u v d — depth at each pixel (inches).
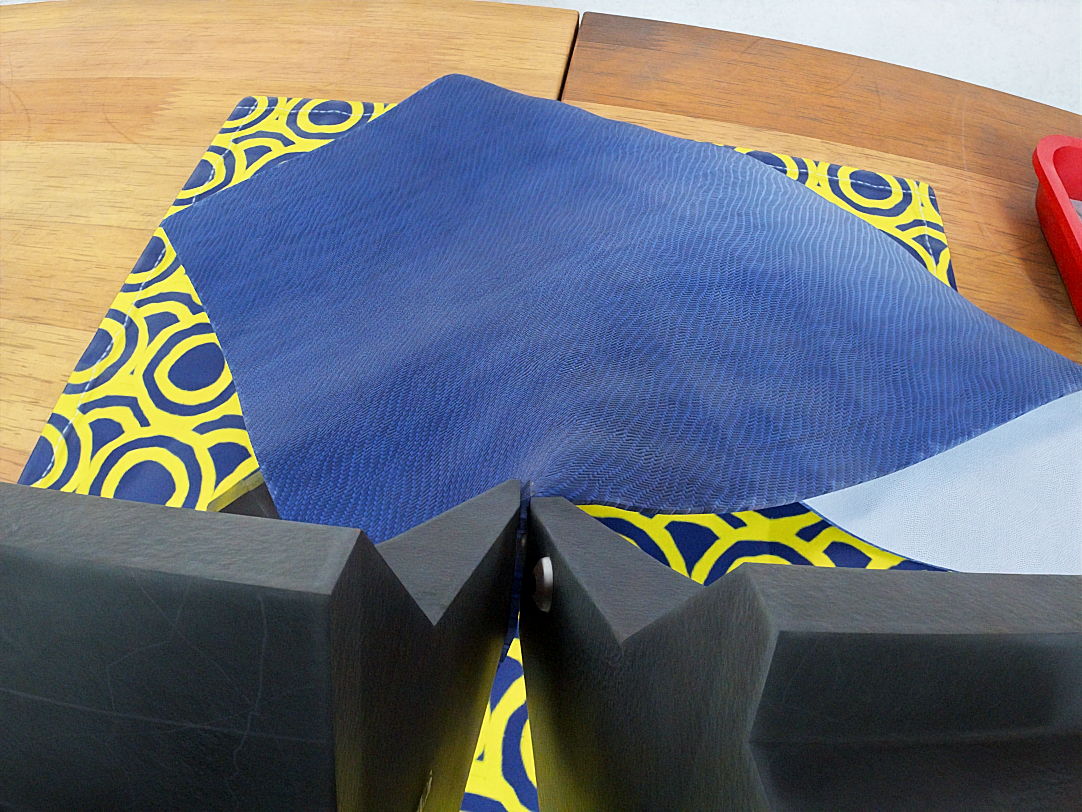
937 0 11.00
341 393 6.22
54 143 10.03
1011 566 6.67
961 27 11.27
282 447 5.83
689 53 11.15
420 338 6.49
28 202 9.34
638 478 4.37
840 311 6.61
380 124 9.76
